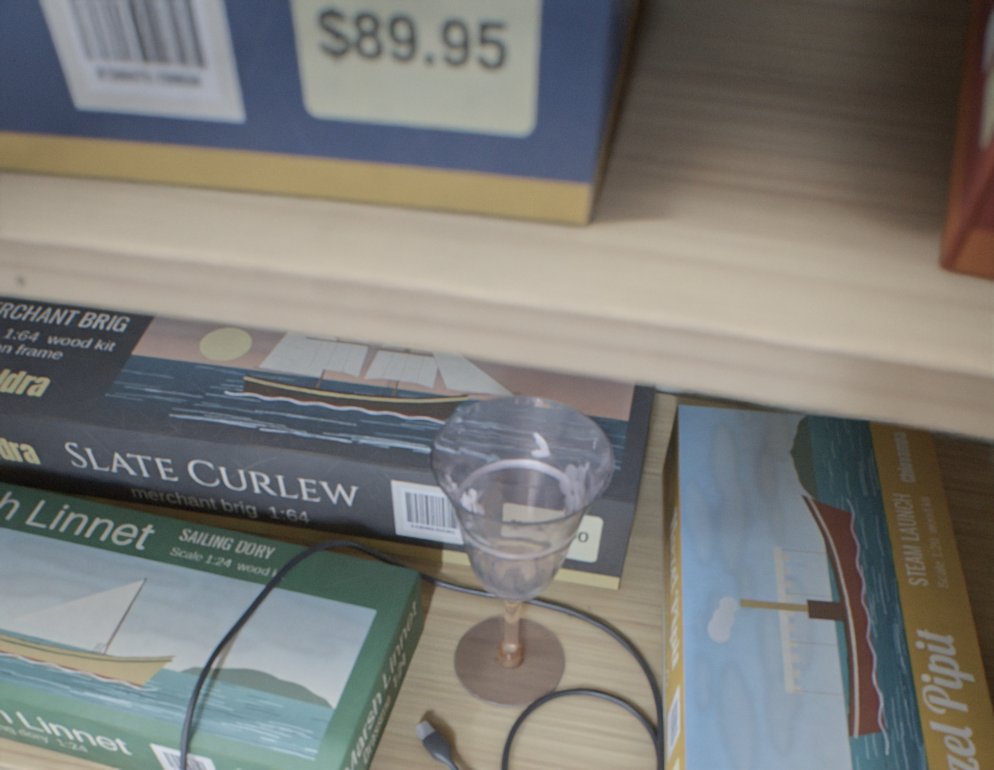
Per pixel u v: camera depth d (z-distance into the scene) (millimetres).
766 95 264
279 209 234
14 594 538
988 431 216
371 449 561
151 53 212
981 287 218
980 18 264
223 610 531
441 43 199
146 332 620
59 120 229
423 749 549
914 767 474
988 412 212
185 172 235
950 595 530
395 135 218
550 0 188
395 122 216
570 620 597
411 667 579
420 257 223
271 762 481
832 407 220
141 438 578
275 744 487
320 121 218
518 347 226
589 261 222
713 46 280
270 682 506
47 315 631
